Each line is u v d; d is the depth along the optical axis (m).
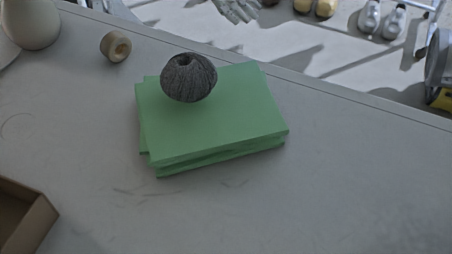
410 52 1.933
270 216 0.625
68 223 0.613
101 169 0.671
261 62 0.828
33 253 0.580
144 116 0.670
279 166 0.680
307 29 2.019
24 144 0.698
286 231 0.612
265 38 1.974
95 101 0.758
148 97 0.695
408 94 1.770
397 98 1.755
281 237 0.606
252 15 0.700
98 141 0.704
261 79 0.725
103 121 0.730
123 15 1.472
